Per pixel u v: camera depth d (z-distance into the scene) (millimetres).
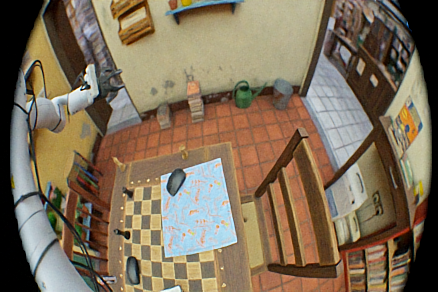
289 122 1585
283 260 451
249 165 1366
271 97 1804
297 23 1059
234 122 1630
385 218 406
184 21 1005
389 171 305
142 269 371
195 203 488
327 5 755
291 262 907
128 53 1052
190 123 1674
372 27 1141
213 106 1779
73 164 857
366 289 332
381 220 454
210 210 474
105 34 783
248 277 360
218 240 424
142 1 731
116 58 1029
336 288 653
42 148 455
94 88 263
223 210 471
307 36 1159
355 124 1520
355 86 1833
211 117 1691
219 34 1164
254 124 1598
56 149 715
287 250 963
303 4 878
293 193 1190
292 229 413
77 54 924
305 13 951
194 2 890
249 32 1171
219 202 485
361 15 2203
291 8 941
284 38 1213
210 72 1476
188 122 1684
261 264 590
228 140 1519
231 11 999
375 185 585
